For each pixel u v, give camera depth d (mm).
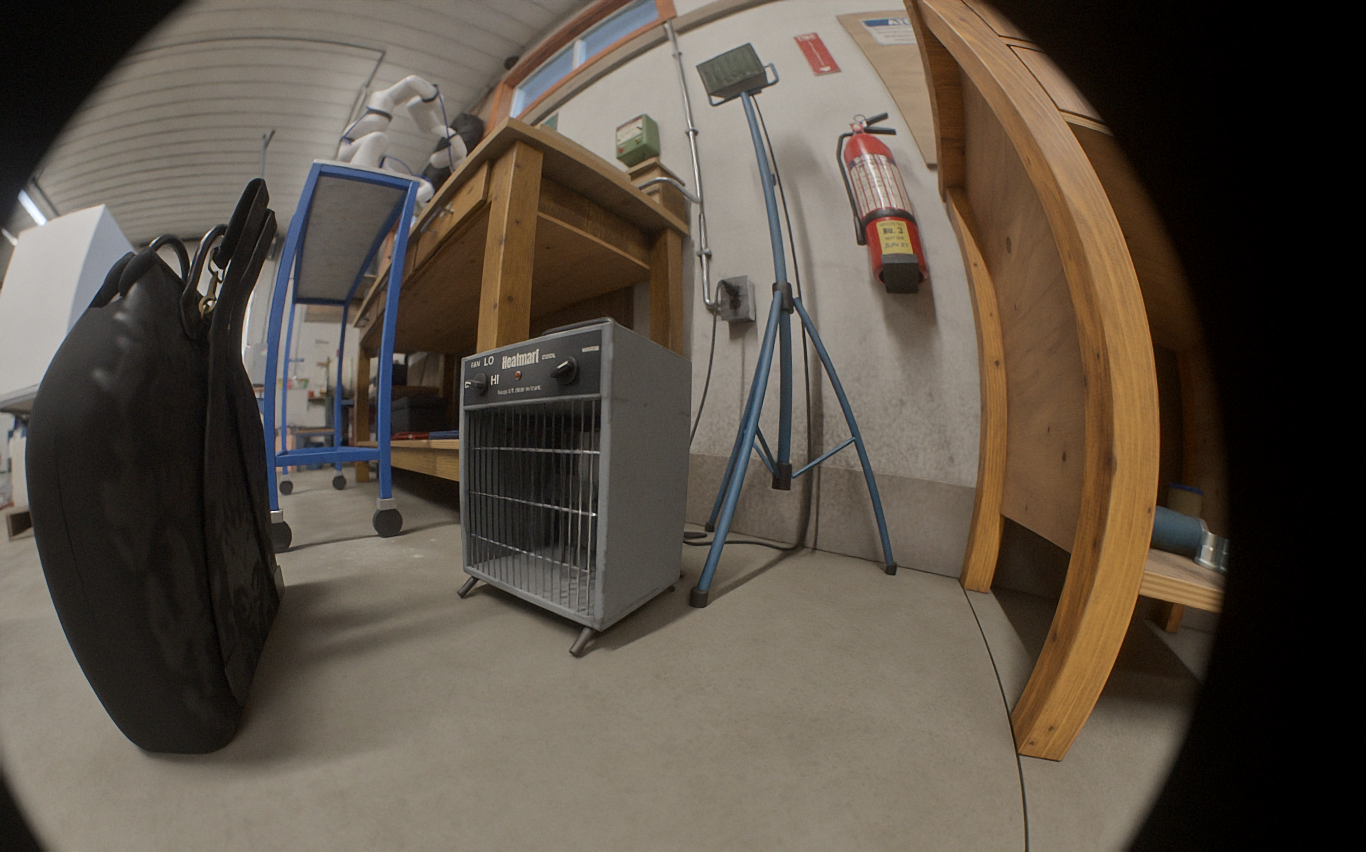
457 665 335
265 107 1019
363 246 882
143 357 97
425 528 869
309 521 867
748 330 838
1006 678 197
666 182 737
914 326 528
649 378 371
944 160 238
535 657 362
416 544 732
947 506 518
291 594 430
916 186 396
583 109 1089
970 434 475
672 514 456
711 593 534
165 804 68
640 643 395
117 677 81
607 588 359
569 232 713
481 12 858
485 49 1285
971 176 211
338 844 118
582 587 451
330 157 2179
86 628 66
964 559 481
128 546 95
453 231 678
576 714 277
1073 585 105
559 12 945
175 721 112
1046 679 109
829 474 720
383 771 187
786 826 147
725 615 459
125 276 71
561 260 866
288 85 912
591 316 1225
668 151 869
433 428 1643
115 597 85
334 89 1233
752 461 862
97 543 76
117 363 77
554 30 1092
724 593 533
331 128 1743
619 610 384
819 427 745
